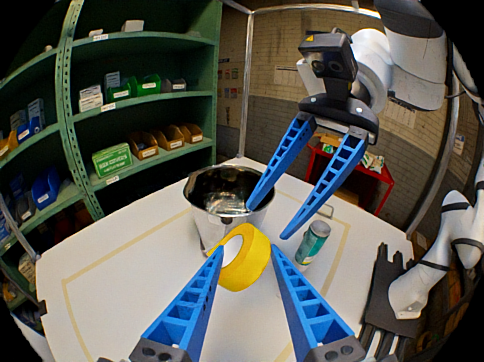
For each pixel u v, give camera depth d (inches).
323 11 36.44
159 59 34.84
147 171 49.72
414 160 41.53
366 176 62.89
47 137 18.37
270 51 66.57
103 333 7.96
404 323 6.53
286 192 33.18
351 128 4.52
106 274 14.50
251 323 12.75
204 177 20.67
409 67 2.63
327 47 2.99
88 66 19.83
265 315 13.51
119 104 21.61
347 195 61.72
